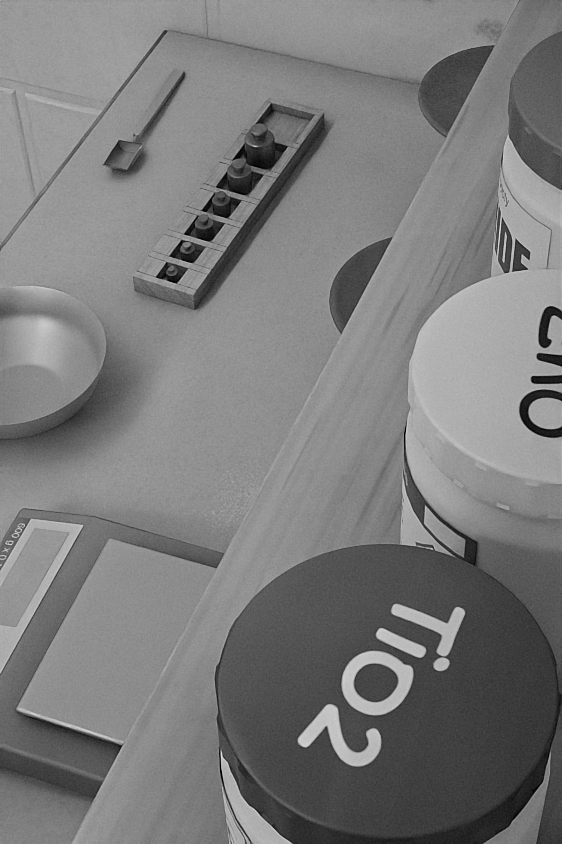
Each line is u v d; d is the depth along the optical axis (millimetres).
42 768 895
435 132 1296
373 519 534
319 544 527
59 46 1477
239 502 1049
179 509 1047
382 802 348
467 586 386
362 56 1346
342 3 1314
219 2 1364
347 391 572
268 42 1375
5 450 1086
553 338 440
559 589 441
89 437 1091
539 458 412
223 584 518
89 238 1225
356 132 1299
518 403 424
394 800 349
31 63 1507
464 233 626
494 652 373
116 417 1102
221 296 1178
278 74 1354
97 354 1107
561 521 425
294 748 358
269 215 1235
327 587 387
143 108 1330
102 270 1201
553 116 504
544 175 508
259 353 1138
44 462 1077
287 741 359
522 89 514
